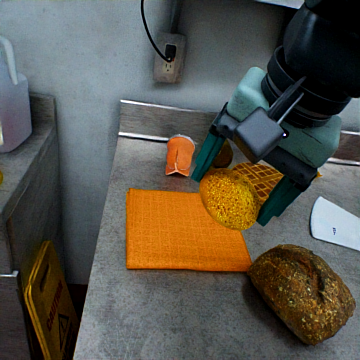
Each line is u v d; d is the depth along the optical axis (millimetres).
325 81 214
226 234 668
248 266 604
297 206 822
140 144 953
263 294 548
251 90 253
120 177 796
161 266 571
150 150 934
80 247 1281
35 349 990
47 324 923
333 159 1084
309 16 202
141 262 565
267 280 532
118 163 847
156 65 886
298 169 269
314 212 798
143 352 452
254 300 558
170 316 506
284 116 208
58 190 1096
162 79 908
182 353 461
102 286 530
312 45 204
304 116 235
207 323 506
